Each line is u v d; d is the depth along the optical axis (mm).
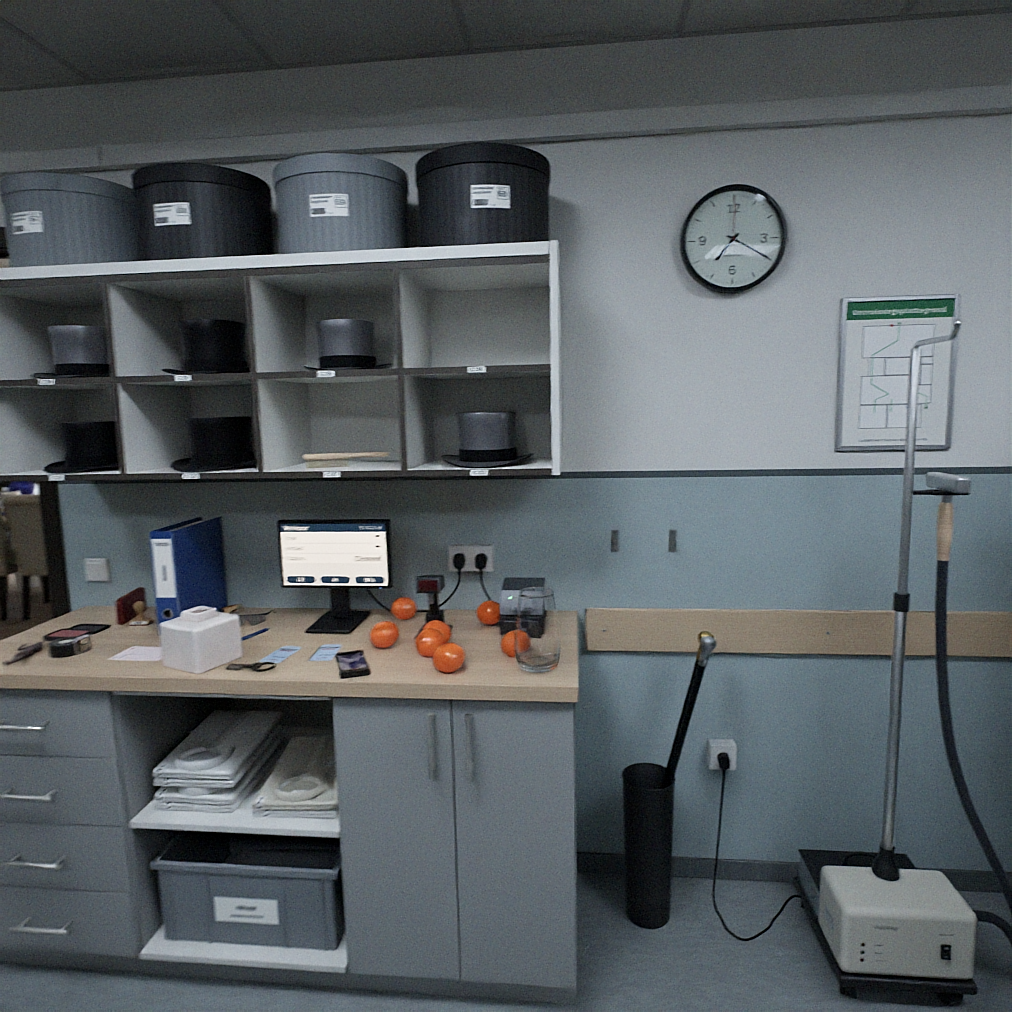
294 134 2102
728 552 2173
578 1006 1835
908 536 1772
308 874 1858
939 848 2230
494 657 1843
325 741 2145
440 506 2252
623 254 2086
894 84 1946
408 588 2302
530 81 2047
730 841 2302
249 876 1885
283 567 2143
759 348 2081
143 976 1964
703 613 2187
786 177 2008
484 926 1773
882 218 1996
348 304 2168
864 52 1943
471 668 1769
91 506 2384
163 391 2118
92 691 1802
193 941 1935
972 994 1766
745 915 2147
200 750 1979
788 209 2019
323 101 2118
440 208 1781
